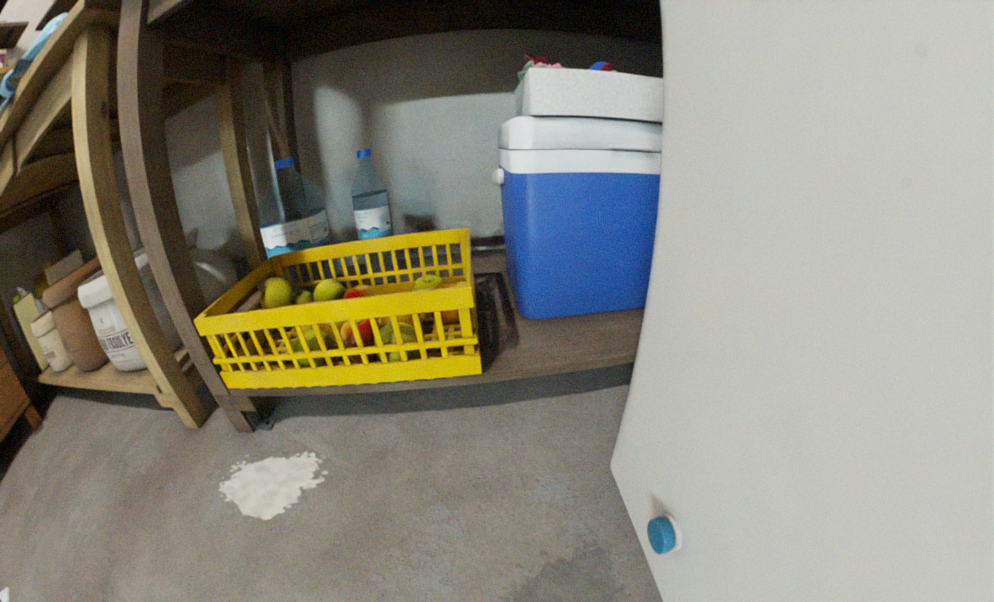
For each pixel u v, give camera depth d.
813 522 0.093
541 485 0.422
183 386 0.437
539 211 0.490
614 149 0.455
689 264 0.204
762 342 0.142
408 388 0.460
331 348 0.473
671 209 0.216
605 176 0.475
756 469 0.141
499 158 0.612
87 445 0.296
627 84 0.397
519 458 0.466
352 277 0.634
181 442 0.415
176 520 0.272
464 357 0.434
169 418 0.462
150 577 0.164
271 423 0.499
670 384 0.241
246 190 0.691
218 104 0.541
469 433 0.512
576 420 0.528
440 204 0.913
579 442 0.487
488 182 0.904
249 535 0.301
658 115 0.421
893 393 0.065
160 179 0.270
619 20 0.634
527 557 0.327
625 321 0.571
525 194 0.478
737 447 0.159
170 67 0.312
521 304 0.586
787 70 0.089
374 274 0.640
